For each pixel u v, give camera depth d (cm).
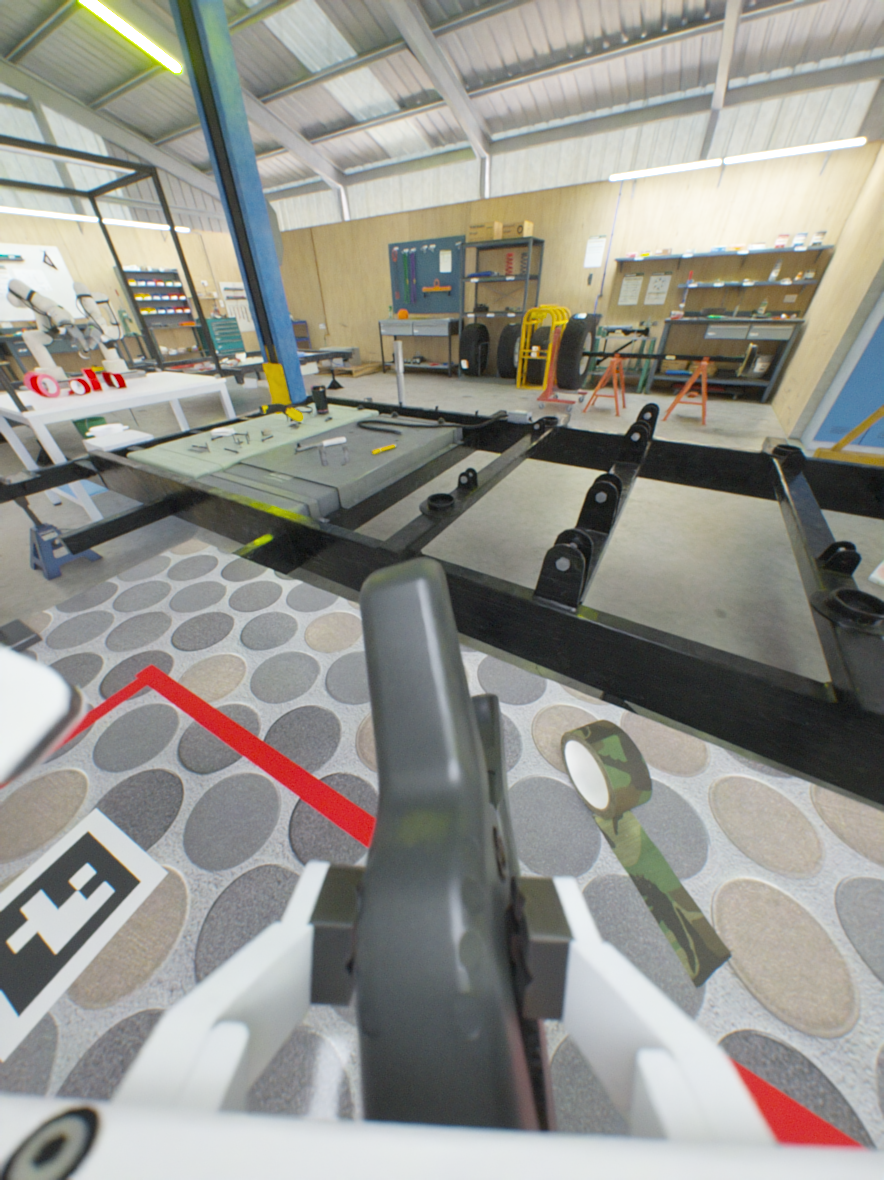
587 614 80.4
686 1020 5.9
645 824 28.2
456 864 7.2
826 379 326.3
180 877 26.1
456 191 596.8
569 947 7.2
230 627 46.7
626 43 387.3
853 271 335.4
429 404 513.6
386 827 8.4
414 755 9.3
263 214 284.2
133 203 653.0
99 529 144.7
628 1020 6.1
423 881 7.1
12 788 31.3
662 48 391.2
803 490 117.6
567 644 85.5
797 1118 17.8
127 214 651.2
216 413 501.2
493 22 385.5
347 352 584.0
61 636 46.0
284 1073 19.3
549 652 89.9
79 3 408.6
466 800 8.5
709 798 29.5
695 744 33.1
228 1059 5.1
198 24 224.2
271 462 166.0
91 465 191.6
